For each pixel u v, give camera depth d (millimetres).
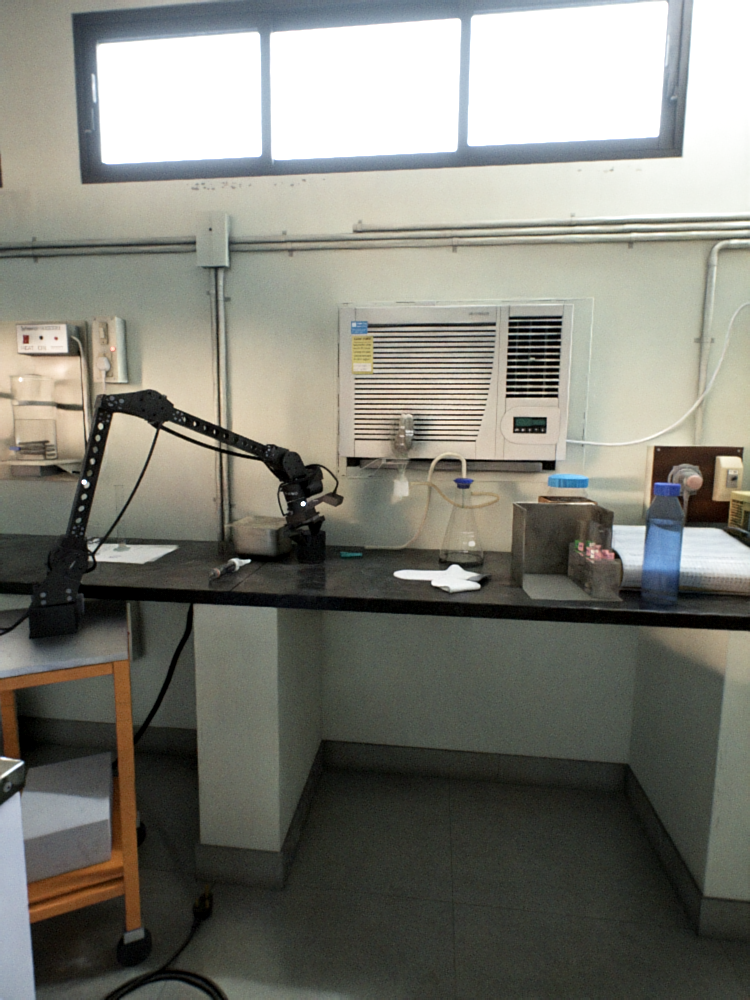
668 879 1421
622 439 1638
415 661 1800
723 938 1255
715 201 1531
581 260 1591
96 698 1959
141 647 1913
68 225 1759
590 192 1566
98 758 1389
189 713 1923
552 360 1521
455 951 1224
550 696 1761
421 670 1802
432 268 1643
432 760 1824
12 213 1777
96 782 1295
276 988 1139
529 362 1560
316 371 1722
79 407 1814
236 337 1739
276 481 1781
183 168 1704
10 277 1804
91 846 1170
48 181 1750
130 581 1346
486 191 1598
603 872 1446
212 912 1315
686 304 1572
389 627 1796
